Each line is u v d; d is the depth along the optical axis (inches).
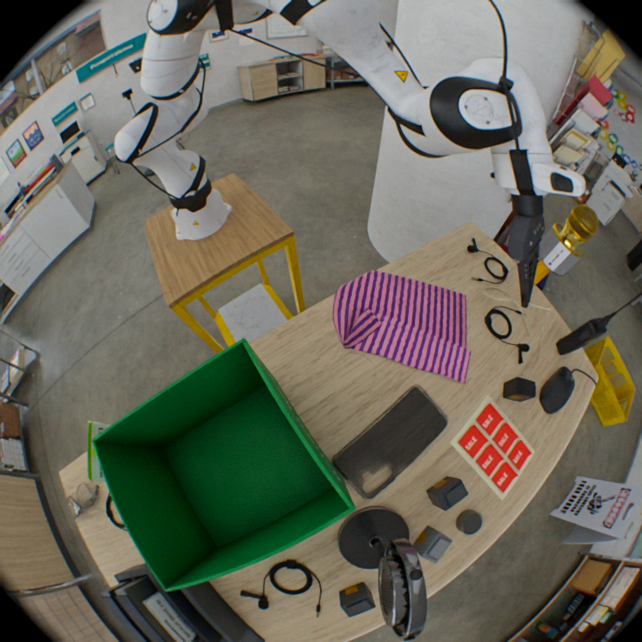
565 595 19.19
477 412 13.57
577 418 12.91
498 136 6.64
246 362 10.42
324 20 4.76
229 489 11.55
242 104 135.79
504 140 6.87
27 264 54.28
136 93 81.57
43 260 61.56
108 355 52.98
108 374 50.80
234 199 27.30
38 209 45.22
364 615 8.35
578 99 12.11
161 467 10.81
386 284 17.14
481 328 15.94
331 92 145.14
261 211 26.12
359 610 7.39
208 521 10.63
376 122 111.33
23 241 46.38
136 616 3.94
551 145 22.51
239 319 46.76
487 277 17.85
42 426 41.44
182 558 7.02
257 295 48.98
